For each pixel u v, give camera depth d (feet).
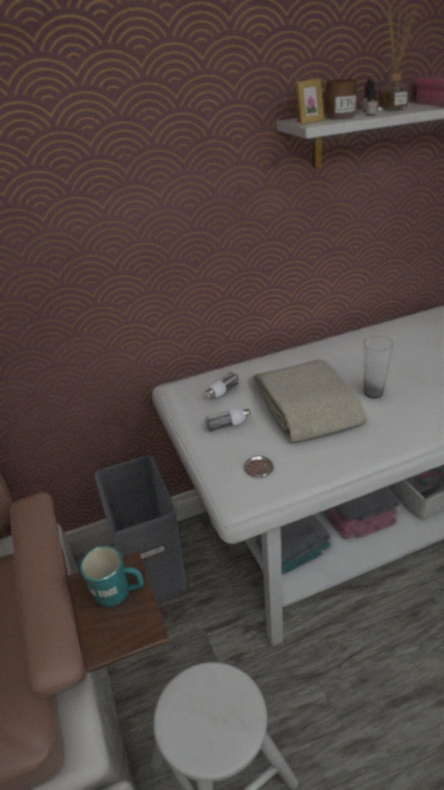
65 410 5.568
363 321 6.439
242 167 4.894
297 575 5.385
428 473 6.220
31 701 3.478
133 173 4.570
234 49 4.329
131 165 4.529
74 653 3.174
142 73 4.180
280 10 4.290
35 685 3.025
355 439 4.659
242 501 4.177
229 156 4.796
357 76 4.822
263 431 4.850
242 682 4.032
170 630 5.771
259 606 5.922
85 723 3.680
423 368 5.450
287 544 5.398
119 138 4.379
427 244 6.176
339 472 4.345
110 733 4.043
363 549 5.572
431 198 5.852
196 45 4.211
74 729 3.650
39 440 5.642
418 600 5.801
